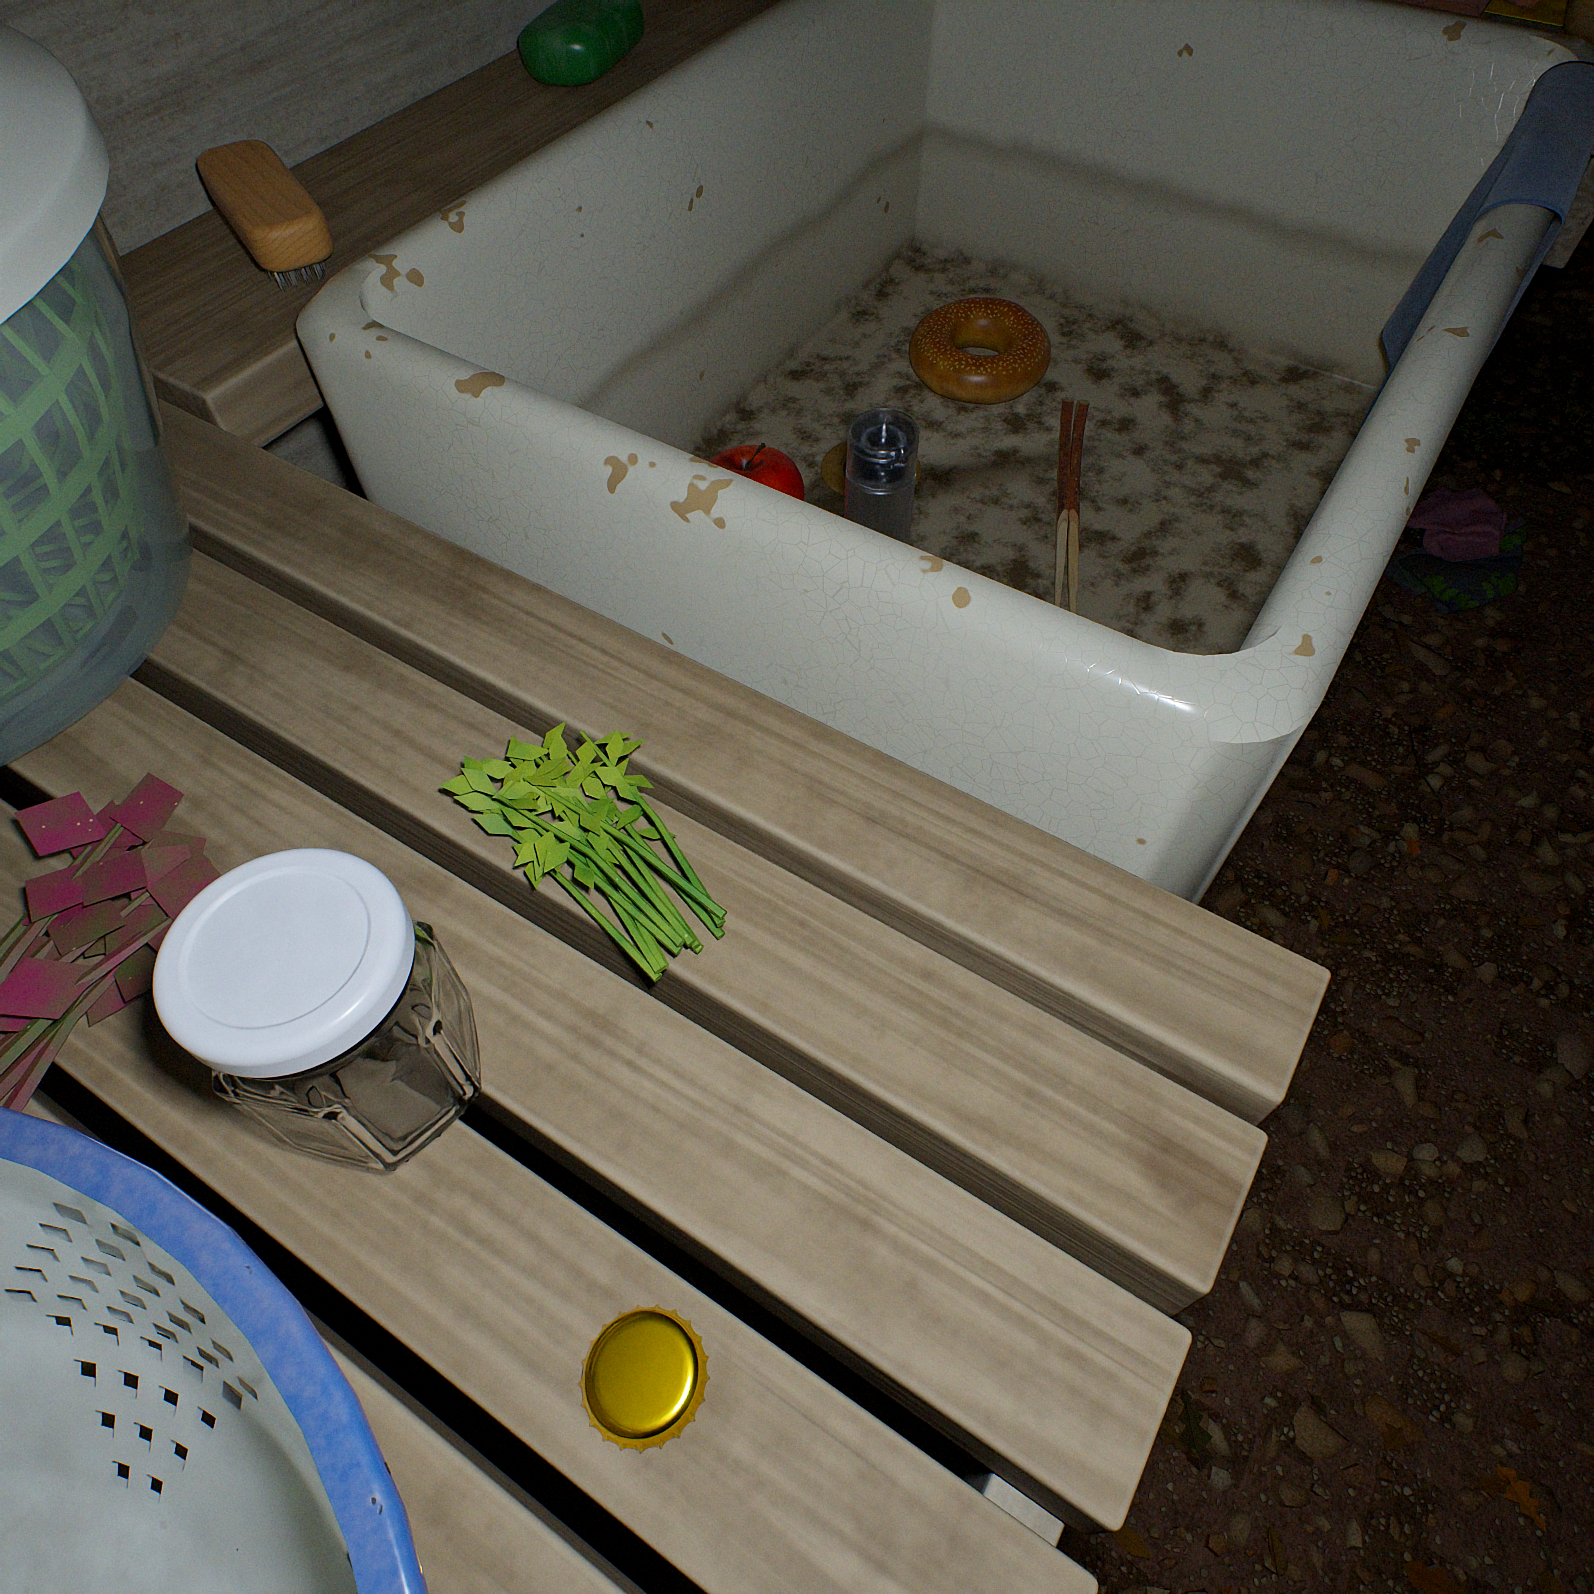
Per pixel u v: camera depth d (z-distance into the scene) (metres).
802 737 0.359
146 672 0.399
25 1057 0.288
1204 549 0.693
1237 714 0.337
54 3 0.474
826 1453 0.241
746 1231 0.268
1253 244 0.764
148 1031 0.299
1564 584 1.632
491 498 0.466
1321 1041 1.215
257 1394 0.196
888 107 0.774
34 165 0.273
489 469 0.450
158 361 0.483
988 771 0.409
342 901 0.233
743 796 0.345
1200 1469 0.970
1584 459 1.802
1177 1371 0.251
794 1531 0.233
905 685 0.399
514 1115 0.290
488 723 0.363
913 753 0.427
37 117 0.284
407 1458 0.241
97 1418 0.216
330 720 0.364
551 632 0.387
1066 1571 0.229
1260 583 0.675
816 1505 0.236
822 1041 0.297
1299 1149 1.145
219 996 0.220
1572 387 1.917
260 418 0.495
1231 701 0.337
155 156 0.533
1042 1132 0.282
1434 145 0.670
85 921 0.301
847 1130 0.283
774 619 0.415
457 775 0.350
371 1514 0.139
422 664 0.397
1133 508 0.717
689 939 0.303
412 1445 0.242
